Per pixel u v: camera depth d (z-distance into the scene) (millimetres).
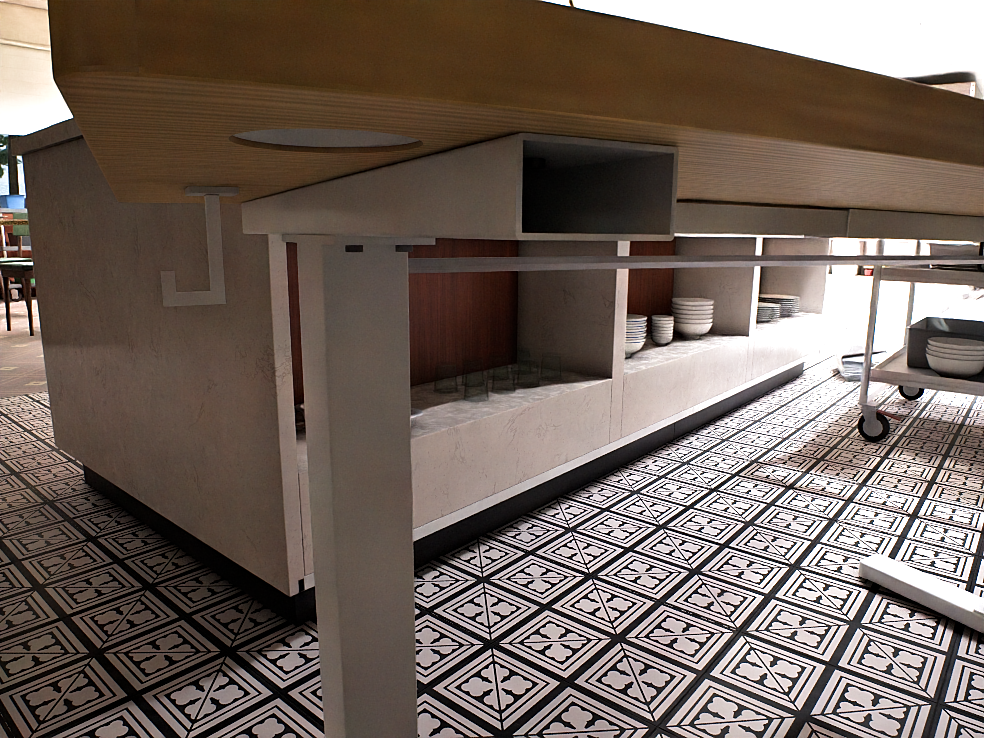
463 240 1702
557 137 193
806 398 2797
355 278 412
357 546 445
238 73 125
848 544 1468
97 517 1574
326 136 235
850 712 939
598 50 160
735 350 2378
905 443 2190
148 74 118
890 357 2415
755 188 400
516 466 1471
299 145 235
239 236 994
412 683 485
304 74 130
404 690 483
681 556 1418
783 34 6075
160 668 1028
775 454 2079
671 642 1115
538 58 153
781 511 1648
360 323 418
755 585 1297
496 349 1860
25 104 6615
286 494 1028
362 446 434
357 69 135
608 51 161
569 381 1700
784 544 1471
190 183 388
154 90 130
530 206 293
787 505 1685
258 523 1087
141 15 115
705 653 1084
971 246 2235
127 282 1293
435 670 1040
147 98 138
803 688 994
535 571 1354
